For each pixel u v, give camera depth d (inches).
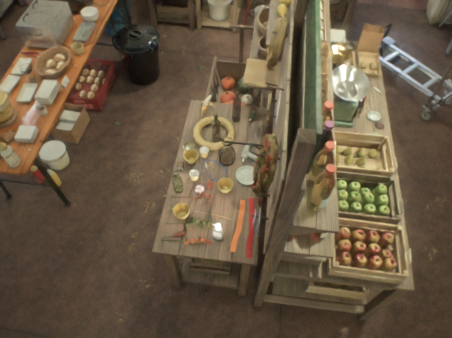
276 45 81.40
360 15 196.73
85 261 118.72
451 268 119.30
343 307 105.31
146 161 141.11
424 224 128.16
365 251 87.11
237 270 110.66
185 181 98.55
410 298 113.78
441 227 127.59
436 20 190.67
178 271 105.88
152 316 109.67
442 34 189.23
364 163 102.09
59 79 122.38
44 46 129.84
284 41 81.95
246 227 91.26
